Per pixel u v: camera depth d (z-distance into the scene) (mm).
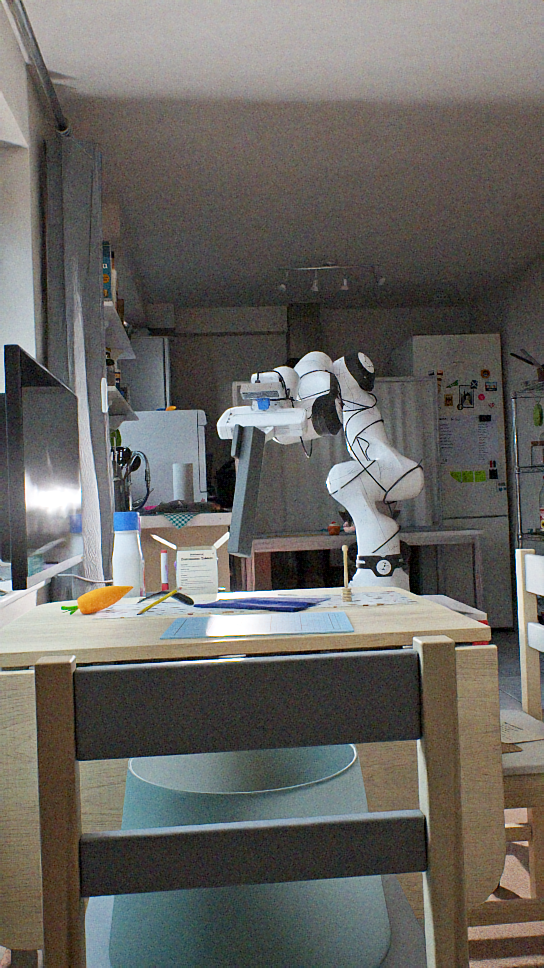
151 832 805
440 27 2592
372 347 6476
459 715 1302
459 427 5737
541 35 2661
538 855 1967
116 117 3110
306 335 6184
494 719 1306
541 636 1896
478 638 1333
